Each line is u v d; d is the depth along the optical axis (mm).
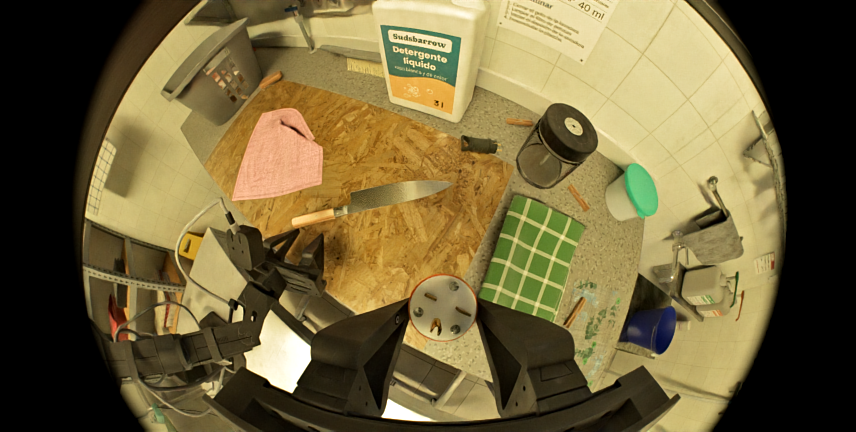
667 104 222
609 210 410
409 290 364
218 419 559
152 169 450
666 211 426
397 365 1066
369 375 80
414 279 370
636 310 738
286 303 1160
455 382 919
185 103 313
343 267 375
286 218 403
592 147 280
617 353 990
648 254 650
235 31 306
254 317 217
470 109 488
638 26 150
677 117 219
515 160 444
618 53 230
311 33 558
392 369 90
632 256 373
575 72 336
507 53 394
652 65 190
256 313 200
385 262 379
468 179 428
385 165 438
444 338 102
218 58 512
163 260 623
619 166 444
